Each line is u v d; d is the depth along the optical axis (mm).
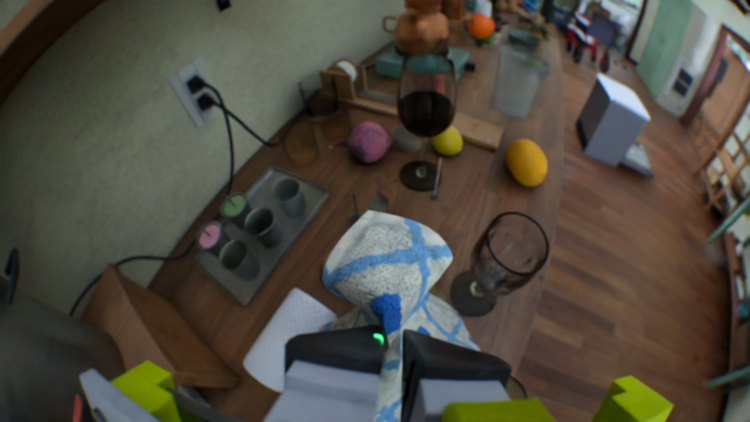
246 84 442
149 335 206
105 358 159
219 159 469
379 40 757
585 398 848
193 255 421
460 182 451
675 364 733
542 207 411
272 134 572
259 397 296
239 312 362
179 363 216
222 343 337
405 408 70
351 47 660
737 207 762
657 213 1302
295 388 55
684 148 1681
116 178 282
